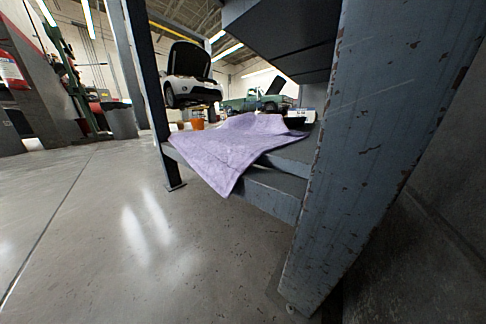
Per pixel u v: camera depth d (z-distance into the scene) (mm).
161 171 621
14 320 134
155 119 364
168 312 153
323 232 94
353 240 80
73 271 194
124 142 1563
